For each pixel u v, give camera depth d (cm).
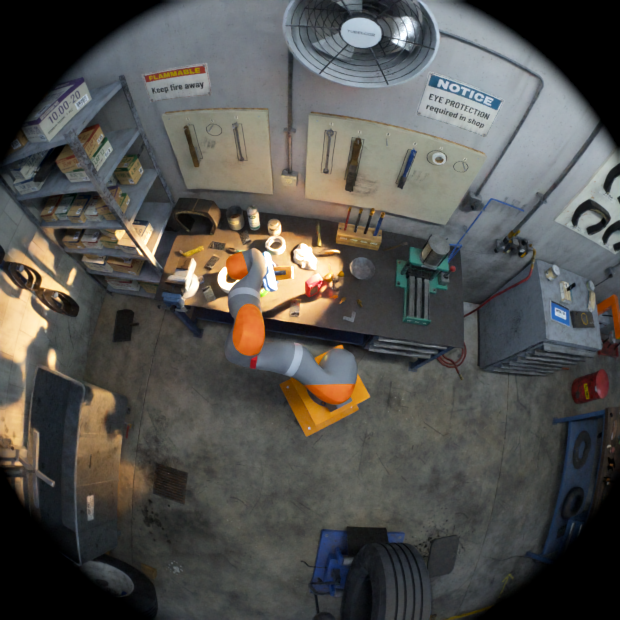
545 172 118.1
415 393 250.4
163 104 119.0
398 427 240.6
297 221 197.9
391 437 237.7
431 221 179.1
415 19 57.8
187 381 244.8
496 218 165.6
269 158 151.9
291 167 159.5
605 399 249.2
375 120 123.1
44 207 142.3
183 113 122.3
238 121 128.3
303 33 72.4
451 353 263.0
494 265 213.4
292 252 190.2
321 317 177.4
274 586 186.9
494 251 189.2
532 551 190.3
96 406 173.6
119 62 86.8
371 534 197.2
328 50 75.0
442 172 139.9
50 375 176.4
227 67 100.6
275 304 178.7
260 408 241.4
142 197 154.7
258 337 113.3
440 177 143.6
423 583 103.3
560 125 87.1
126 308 262.5
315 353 258.3
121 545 184.9
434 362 259.8
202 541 198.4
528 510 210.0
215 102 120.5
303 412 240.8
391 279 187.4
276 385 248.2
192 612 165.5
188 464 221.8
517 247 176.6
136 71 95.2
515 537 199.9
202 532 201.6
